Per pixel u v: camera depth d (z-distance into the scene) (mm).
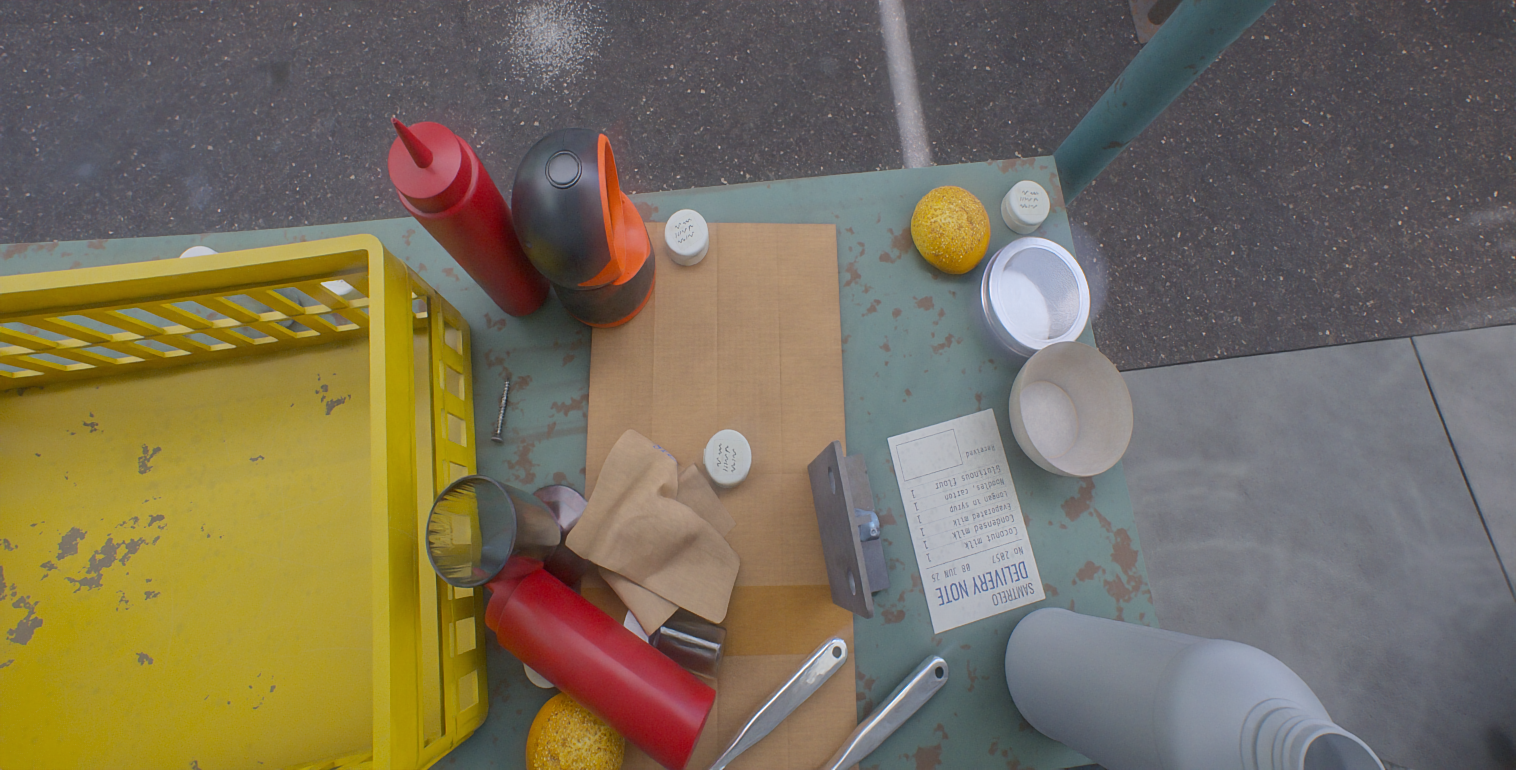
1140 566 491
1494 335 1593
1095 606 483
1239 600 1428
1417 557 1467
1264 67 1745
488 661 457
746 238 533
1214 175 1667
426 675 450
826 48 1705
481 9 1687
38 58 1593
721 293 521
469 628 458
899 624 474
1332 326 1585
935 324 528
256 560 462
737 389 504
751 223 536
